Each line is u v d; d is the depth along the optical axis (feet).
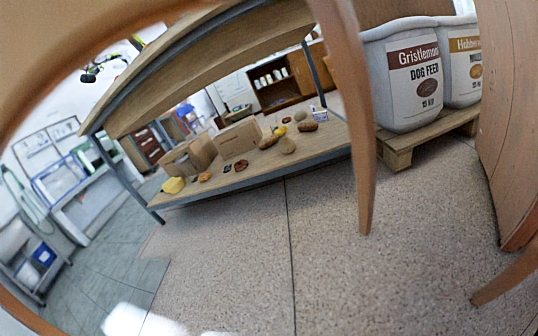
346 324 0.816
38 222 2.893
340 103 5.174
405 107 1.554
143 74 1.664
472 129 1.310
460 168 1.228
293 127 3.230
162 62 1.593
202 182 2.770
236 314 1.230
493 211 0.613
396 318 0.651
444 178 1.310
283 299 1.232
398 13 1.689
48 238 3.167
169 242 2.661
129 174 7.339
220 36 1.714
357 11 1.848
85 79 1.947
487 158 0.810
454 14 1.255
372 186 1.064
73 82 5.715
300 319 1.008
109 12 0.244
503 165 0.517
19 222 1.800
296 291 1.257
